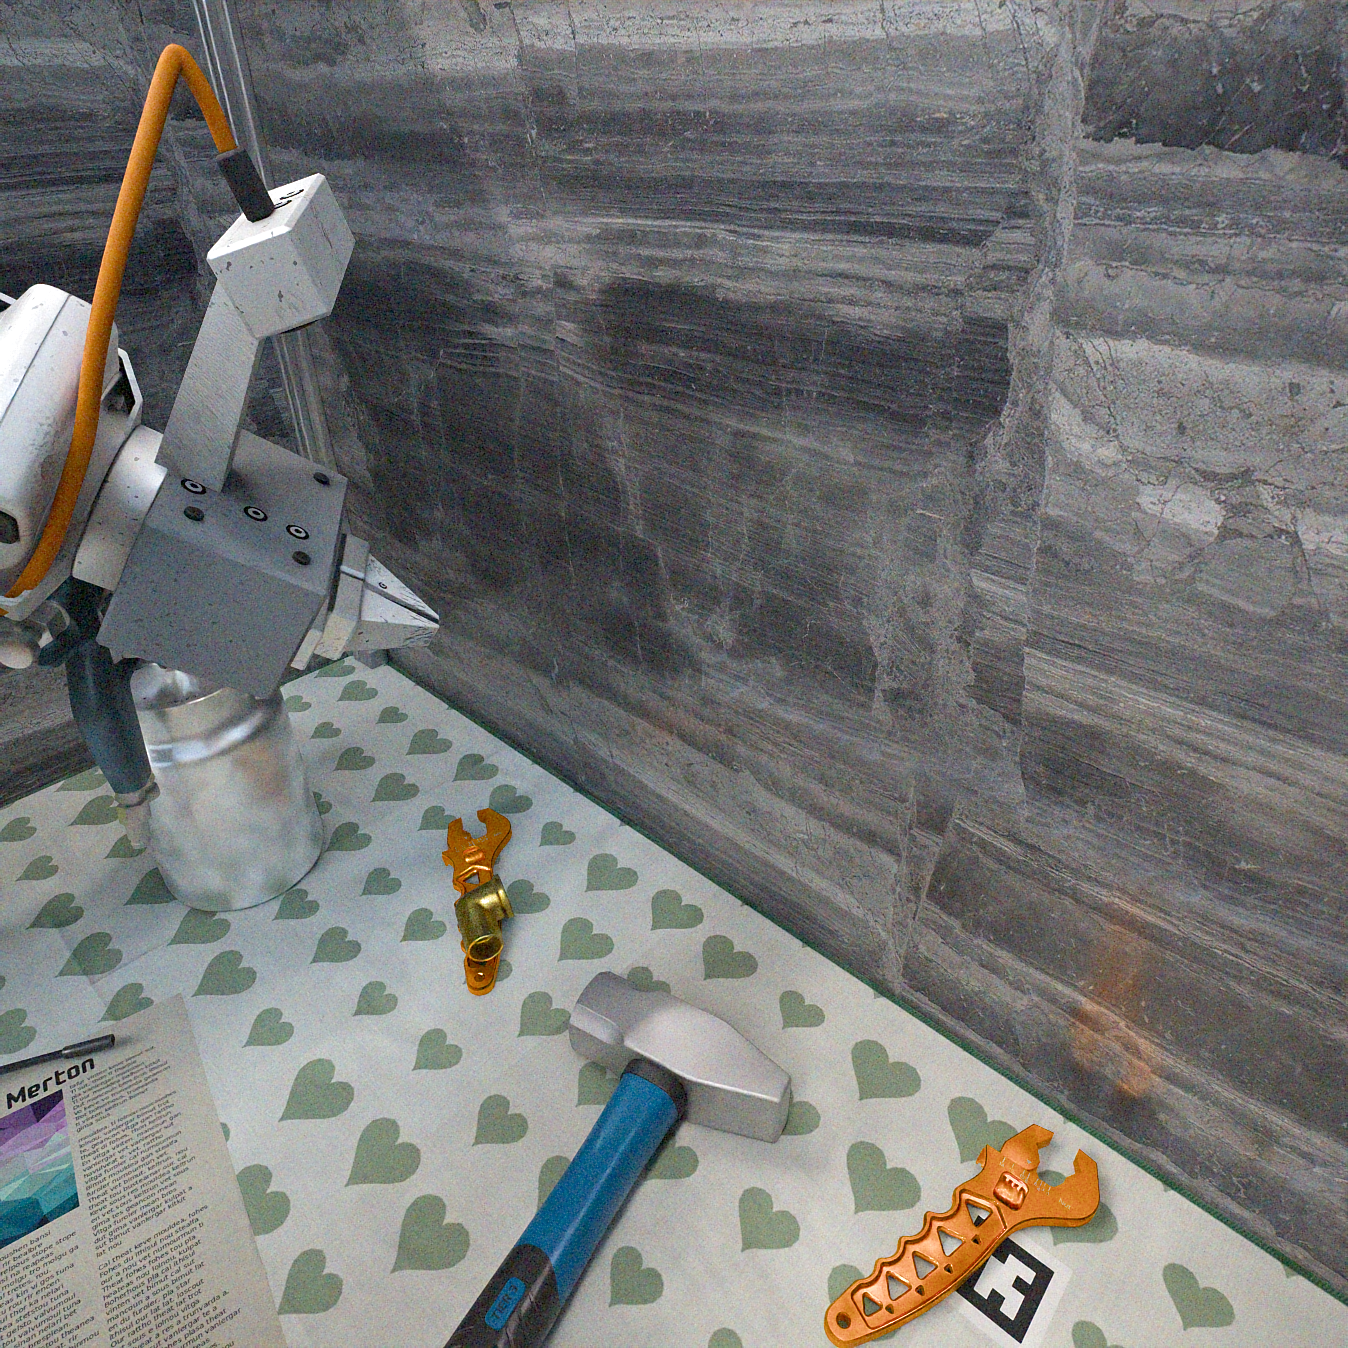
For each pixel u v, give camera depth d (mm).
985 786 388
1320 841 300
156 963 510
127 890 557
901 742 411
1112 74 254
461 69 430
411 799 628
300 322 255
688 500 443
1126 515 301
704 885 558
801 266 347
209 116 245
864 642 402
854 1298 362
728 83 337
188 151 565
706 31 335
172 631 303
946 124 290
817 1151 418
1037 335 297
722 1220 392
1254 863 319
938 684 383
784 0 310
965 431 328
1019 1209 388
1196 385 271
